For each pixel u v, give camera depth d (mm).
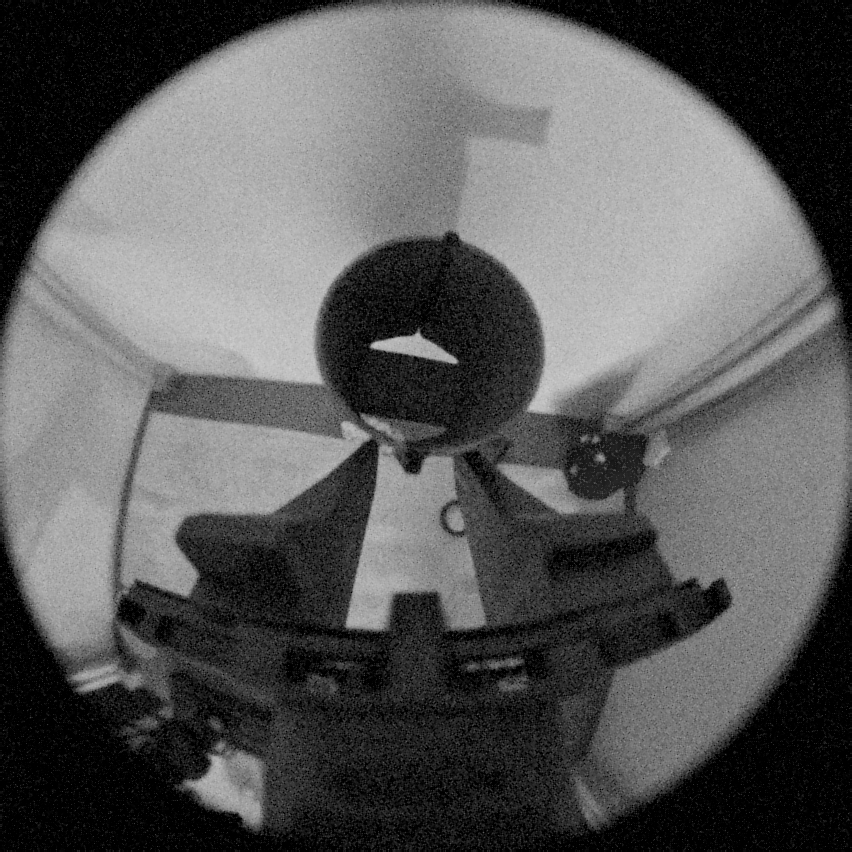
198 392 409
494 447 393
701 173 72
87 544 255
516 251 170
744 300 132
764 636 101
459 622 323
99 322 241
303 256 191
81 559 236
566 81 59
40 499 171
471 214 148
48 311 153
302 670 50
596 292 186
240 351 339
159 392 408
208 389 411
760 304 126
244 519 50
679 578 244
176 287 214
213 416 397
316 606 62
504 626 58
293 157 112
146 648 262
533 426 404
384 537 354
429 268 108
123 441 352
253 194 133
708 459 240
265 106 77
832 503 74
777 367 138
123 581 301
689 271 137
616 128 74
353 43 51
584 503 371
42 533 166
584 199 120
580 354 265
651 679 217
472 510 98
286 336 301
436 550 351
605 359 263
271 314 263
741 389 185
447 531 351
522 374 104
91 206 91
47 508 183
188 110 63
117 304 224
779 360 126
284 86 68
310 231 168
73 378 231
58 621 149
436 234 167
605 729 241
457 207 145
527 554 59
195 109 64
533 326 95
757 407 173
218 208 139
